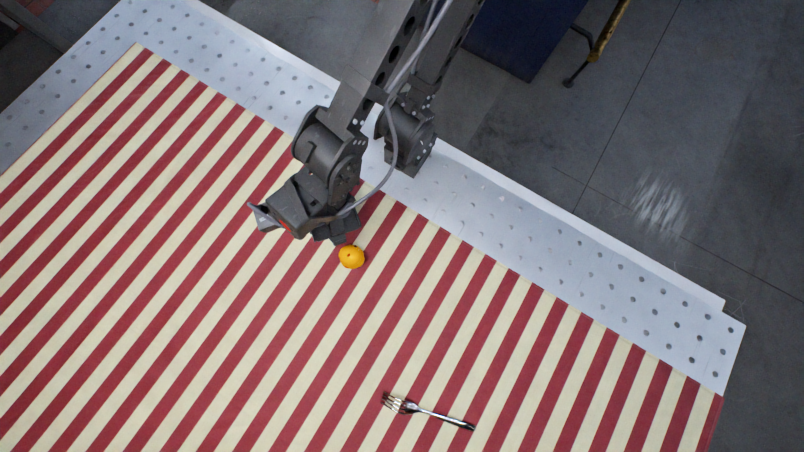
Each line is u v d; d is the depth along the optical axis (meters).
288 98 0.667
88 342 0.548
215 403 0.529
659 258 1.326
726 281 1.308
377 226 0.605
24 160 0.624
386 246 0.596
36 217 0.598
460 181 0.630
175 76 0.674
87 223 0.597
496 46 1.435
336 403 0.532
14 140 0.634
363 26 1.575
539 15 1.210
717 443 1.169
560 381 0.546
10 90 1.457
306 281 0.578
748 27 1.608
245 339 0.553
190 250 0.588
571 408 0.537
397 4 0.246
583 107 1.488
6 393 0.528
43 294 0.566
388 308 0.570
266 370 0.542
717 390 0.548
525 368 0.550
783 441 1.175
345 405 0.532
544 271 0.591
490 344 0.558
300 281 0.578
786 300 1.294
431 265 0.589
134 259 0.583
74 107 0.652
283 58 0.693
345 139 0.303
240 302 0.568
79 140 0.636
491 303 0.575
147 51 0.687
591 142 1.446
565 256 0.598
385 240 0.599
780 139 1.464
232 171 0.626
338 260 0.588
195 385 0.535
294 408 0.529
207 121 0.650
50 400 0.527
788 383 1.221
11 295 0.564
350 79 0.280
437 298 0.575
